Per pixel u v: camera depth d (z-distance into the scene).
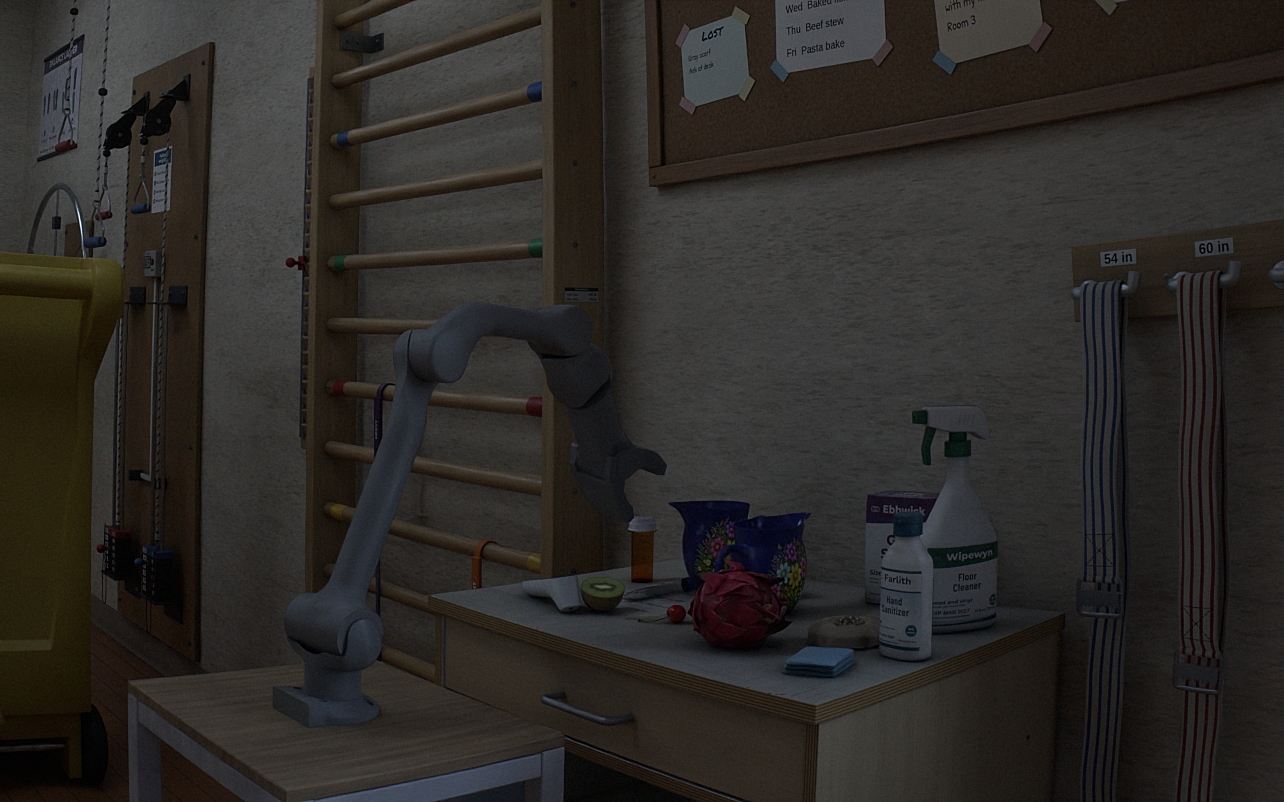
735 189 1.980
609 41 2.306
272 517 3.163
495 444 2.408
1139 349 1.345
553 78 2.212
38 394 2.752
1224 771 1.113
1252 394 1.208
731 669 1.232
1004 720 1.239
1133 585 1.279
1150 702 1.217
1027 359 1.478
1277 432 1.171
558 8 2.250
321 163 2.921
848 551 1.657
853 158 1.785
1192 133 1.334
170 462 3.747
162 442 3.665
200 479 3.580
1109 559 1.245
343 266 2.813
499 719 1.292
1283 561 1.128
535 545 2.252
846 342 1.738
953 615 1.301
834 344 1.756
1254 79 1.256
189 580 3.522
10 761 2.704
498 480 2.210
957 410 1.381
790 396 1.808
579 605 1.536
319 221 2.886
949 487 1.361
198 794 2.608
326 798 1.076
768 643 1.333
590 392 1.635
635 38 2.245
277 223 3.364
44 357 2.778
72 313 2.833
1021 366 1.483
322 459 2.758
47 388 2.765
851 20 1.813
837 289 1.770
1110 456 1.276
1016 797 1.230
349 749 1.181
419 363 1.478
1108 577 1.240
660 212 2.121
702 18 2.090
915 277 1.655
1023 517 1.432
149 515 3.849
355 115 2.996
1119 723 1.199
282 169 3.383
